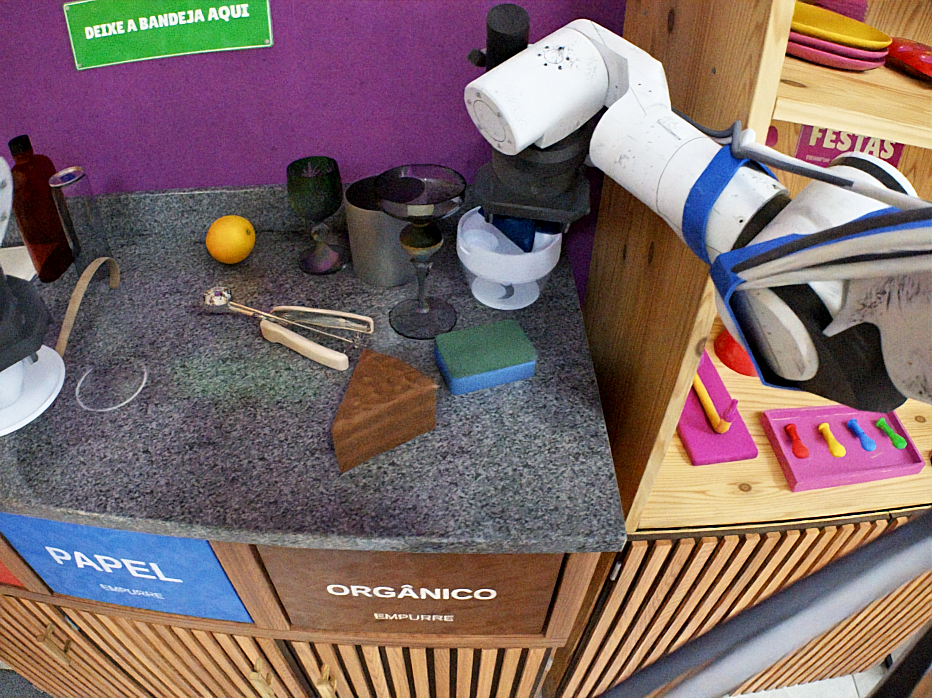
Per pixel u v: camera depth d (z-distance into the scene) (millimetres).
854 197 298
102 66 723
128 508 525
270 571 607
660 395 600
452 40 729
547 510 544
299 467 573
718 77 438
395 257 760
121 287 785
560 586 615
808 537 712
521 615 666
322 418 620
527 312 756
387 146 826
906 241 211
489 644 714
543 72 437
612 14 701
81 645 818
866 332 267
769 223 337
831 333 279
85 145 802
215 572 615
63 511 517
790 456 770
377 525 529
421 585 617
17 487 529
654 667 100
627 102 405
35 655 892
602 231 860
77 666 901
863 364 273
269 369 672
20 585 695
